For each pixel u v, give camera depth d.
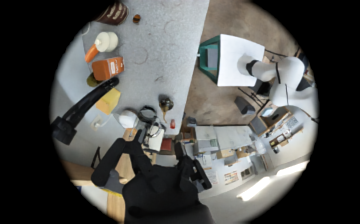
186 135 2.473
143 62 0.230
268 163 1.337
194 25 0.137
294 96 0.091
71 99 0.106
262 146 1.714
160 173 0.057
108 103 0.243
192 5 0.072
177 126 0.579
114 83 0.233
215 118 2.016
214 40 0.330
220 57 0.354
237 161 1.739
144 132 0.102
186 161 0.095
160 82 0.307
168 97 0.371
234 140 1.846
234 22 0.394
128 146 0.066
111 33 0.084
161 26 0.134
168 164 1.659
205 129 2.047
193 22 0.128
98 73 0.131
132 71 0.250
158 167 0.064
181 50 0.211
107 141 0.371
